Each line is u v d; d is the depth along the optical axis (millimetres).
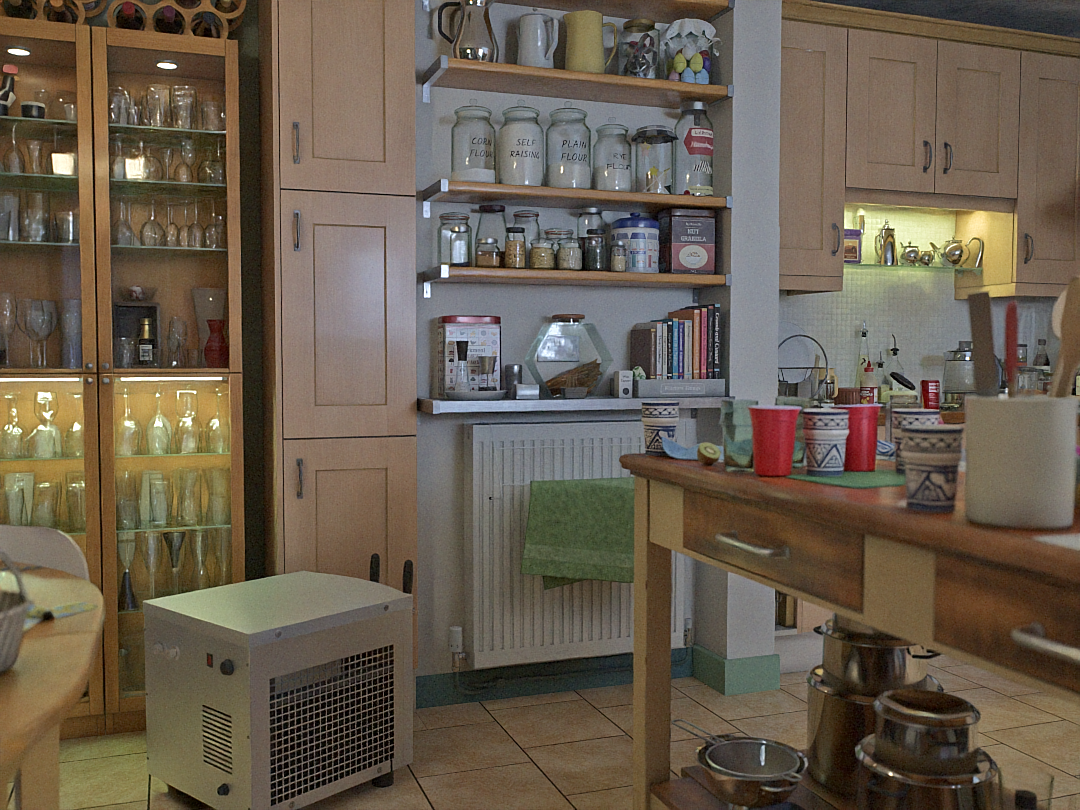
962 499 1503
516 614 3192
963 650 1308
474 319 3116
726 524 1849
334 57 2968
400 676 2621
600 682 3427
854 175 3719
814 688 2182
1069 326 1236
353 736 2520
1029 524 1233
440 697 3240
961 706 1878
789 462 1779
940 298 4285
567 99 3304
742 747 2138
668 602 2177
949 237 4286
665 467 2013
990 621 1256
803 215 3662
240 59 3300
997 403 1244
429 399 3072
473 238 3220
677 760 2807
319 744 2438
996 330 4393
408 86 3038
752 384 3340
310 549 3004
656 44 3401
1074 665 1140
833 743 2137
